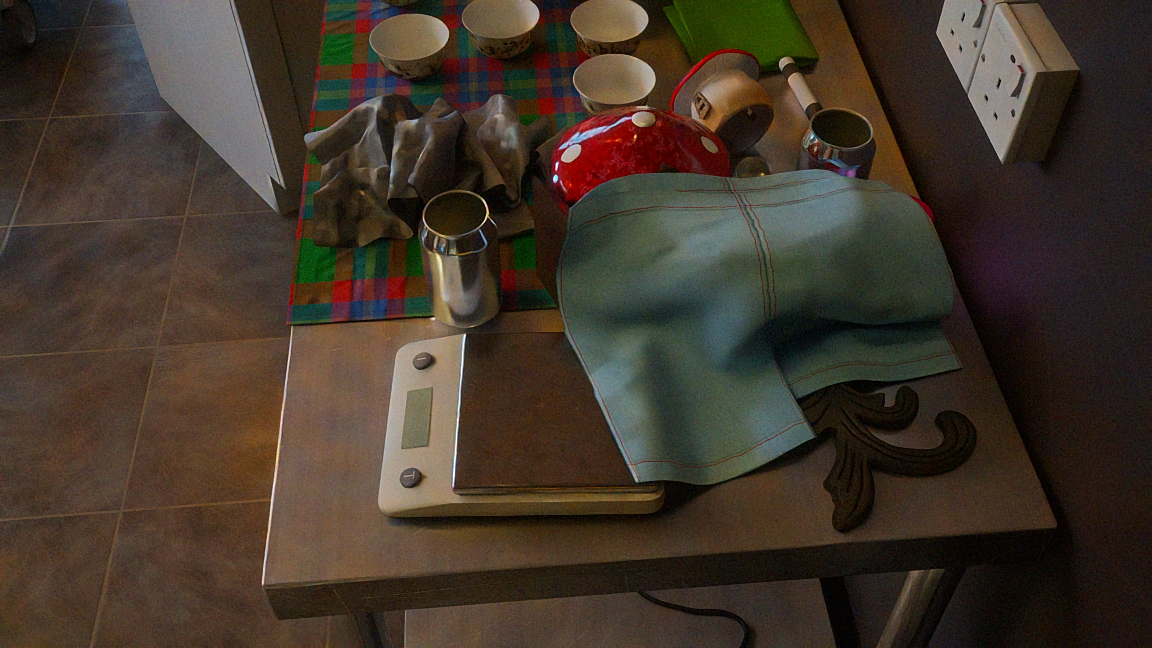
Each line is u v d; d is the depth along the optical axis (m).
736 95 1.075
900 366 0.953
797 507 0.865
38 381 1.979
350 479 0.887
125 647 1.648
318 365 0.964
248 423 1.914
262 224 2.238
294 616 0.861
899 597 1.032
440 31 1.221
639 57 1.253
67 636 1.660
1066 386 0.848
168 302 2.101
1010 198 0.922
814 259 0.891
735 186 0.944
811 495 0.872
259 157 2.161
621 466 0.851
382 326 0.993
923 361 0.957
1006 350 0.949
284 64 1.969
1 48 2.642
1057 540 0.880
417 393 0.919
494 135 1.107
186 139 2.416
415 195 1.038
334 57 1.257
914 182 1.140
